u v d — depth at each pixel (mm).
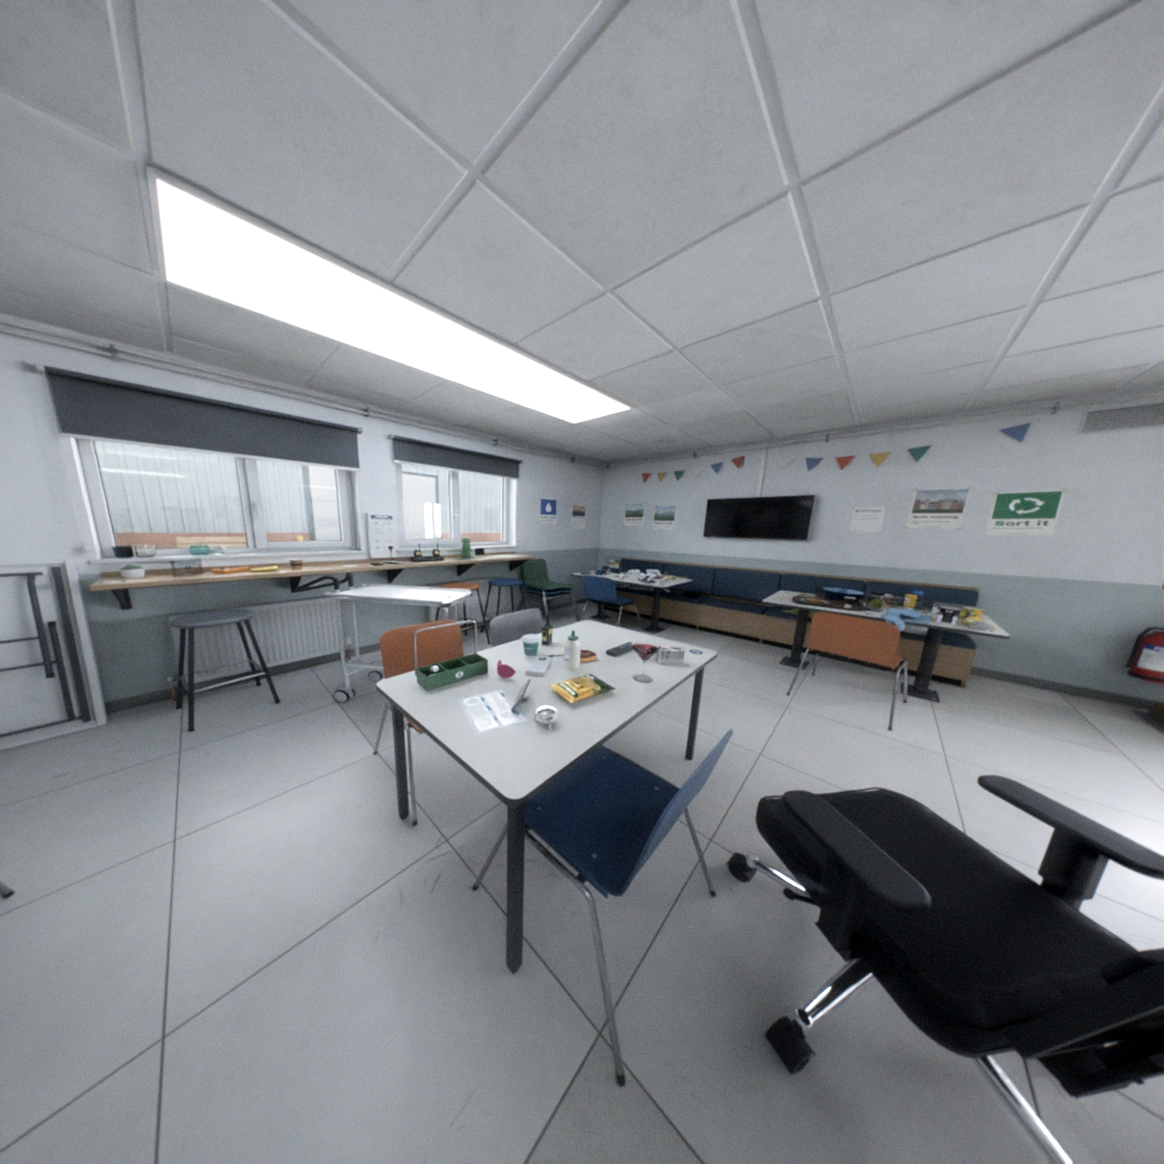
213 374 2039
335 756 1622
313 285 1311
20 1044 719
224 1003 785
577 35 645
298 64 689
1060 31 629
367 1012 775
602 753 1167
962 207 966
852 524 3086
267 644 2348
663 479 4261
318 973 840
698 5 603
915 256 1140
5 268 1270
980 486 2563
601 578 3432
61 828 1220
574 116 769
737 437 3403
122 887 1028
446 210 1009
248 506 2334
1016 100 726
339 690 2102
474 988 818
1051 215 991
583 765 1107
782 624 3177
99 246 1159
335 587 2091
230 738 1743
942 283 1261
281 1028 748
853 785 1496
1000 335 1583
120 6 619
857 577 3097
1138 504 2144
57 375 1654
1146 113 747
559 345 1739
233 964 855
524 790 713
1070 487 2303
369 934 922
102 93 742
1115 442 2173
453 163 873
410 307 1434
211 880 1053
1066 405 2277
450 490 3377
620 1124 635
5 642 1601
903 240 1078
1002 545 2525
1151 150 815
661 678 1259
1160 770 1628
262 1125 627
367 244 1131
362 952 883
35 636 1695
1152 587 2145
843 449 3070
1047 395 2250
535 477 3970
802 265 1187
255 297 1388
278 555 2377
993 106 737
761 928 952
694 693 1571
